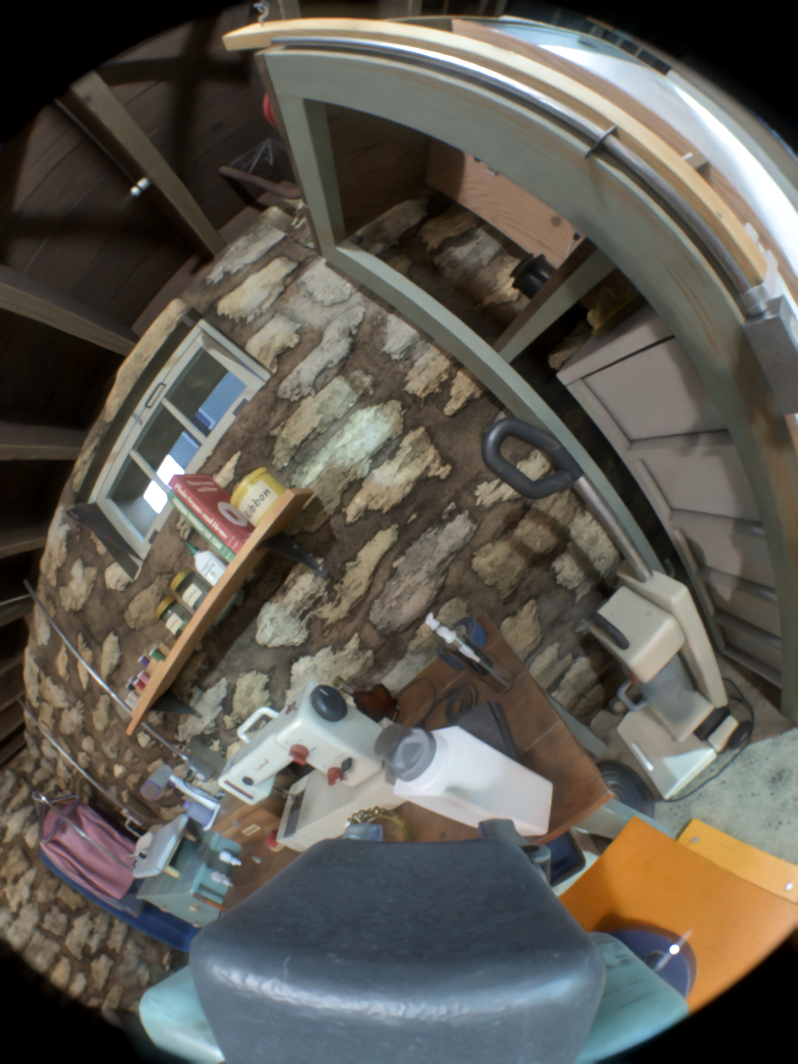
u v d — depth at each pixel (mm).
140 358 685
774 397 141
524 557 822
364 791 460
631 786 625
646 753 632
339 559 818
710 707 491
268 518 571
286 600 818
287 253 658
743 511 345
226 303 665
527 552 819
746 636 477
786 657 289
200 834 746
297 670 858
